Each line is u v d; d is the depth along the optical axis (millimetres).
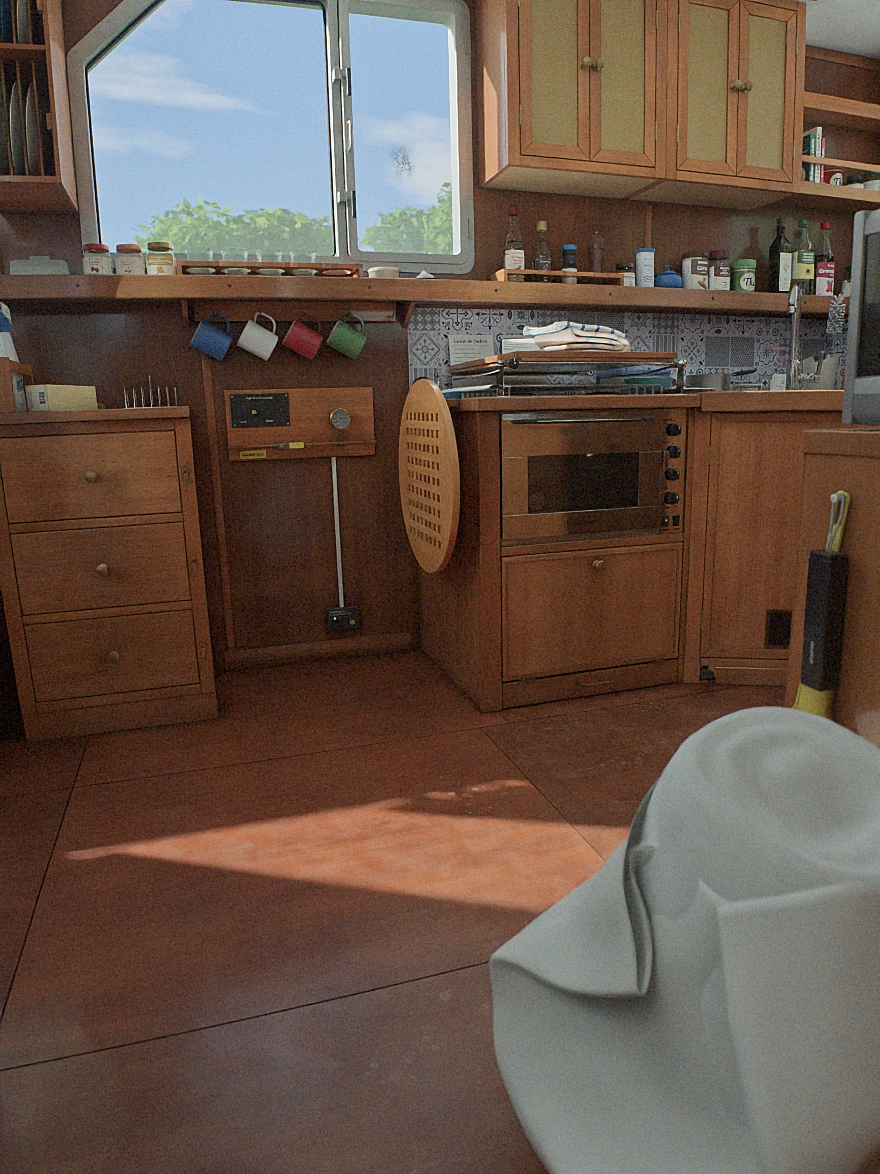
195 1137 810
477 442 1848
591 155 2155
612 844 1374
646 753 1737
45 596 1813
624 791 1566
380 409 2364
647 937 638
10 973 1066
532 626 1990
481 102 2222
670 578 2090
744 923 543
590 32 2079
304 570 2397
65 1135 809
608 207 2450
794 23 2258
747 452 2013
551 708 2020
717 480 2039
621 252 2496
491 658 1973
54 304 2030
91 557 1827
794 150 2343
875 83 2656
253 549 2335
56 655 1848
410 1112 840
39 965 1083
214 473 2250
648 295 2385
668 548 2065
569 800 1537
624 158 2186
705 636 2139
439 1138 807
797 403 1939
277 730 1922
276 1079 888
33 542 1780
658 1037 618
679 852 623
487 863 1327
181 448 1839
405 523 2264
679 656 2154
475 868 1314
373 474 2400
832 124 2624
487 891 1248
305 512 2360
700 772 645
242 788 1621
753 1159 528
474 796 1565
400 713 2014
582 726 1899
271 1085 879
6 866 1336
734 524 2061
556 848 1367
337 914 1198
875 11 2295
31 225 1973
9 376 1683
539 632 2000
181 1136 811
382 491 2420
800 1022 494
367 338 2307
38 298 1882
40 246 1990
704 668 2154
